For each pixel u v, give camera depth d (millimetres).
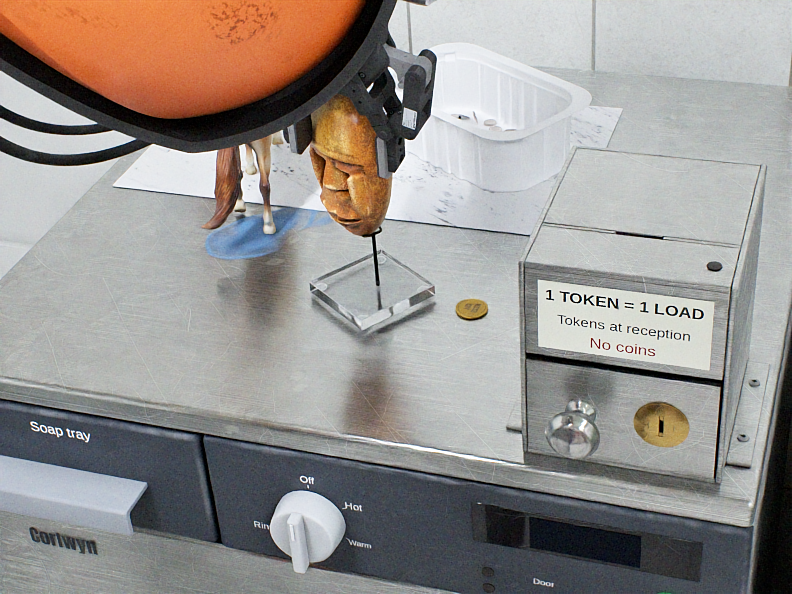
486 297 1078
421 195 1210
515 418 950
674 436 873
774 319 1030
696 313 821
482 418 958
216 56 383
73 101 410
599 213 881
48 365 1042
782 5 1362
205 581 1094
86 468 1057
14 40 393
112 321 1084
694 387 850
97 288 1124
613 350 856
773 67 1399
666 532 906
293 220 1192
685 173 915
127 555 1107
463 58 1306
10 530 1138
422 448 937
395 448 943
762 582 1270
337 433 956
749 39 1391
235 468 1004
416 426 955
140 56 378
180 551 1083
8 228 1847
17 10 373
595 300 839
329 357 1027
